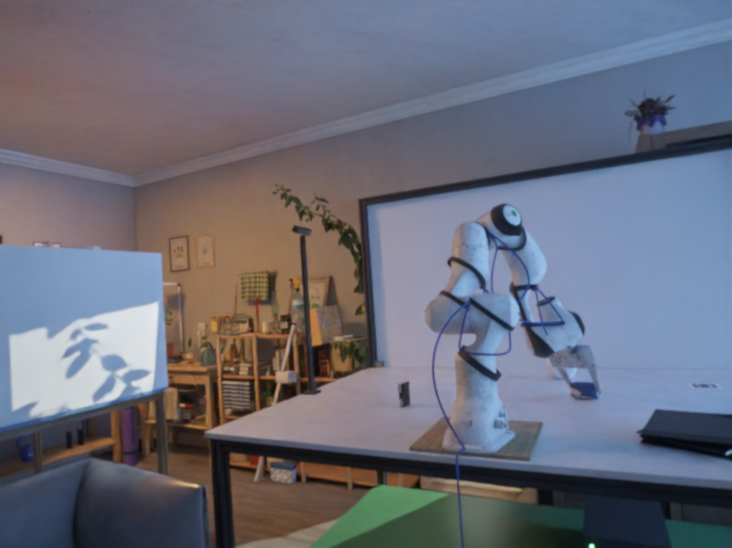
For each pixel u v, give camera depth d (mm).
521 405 1617
